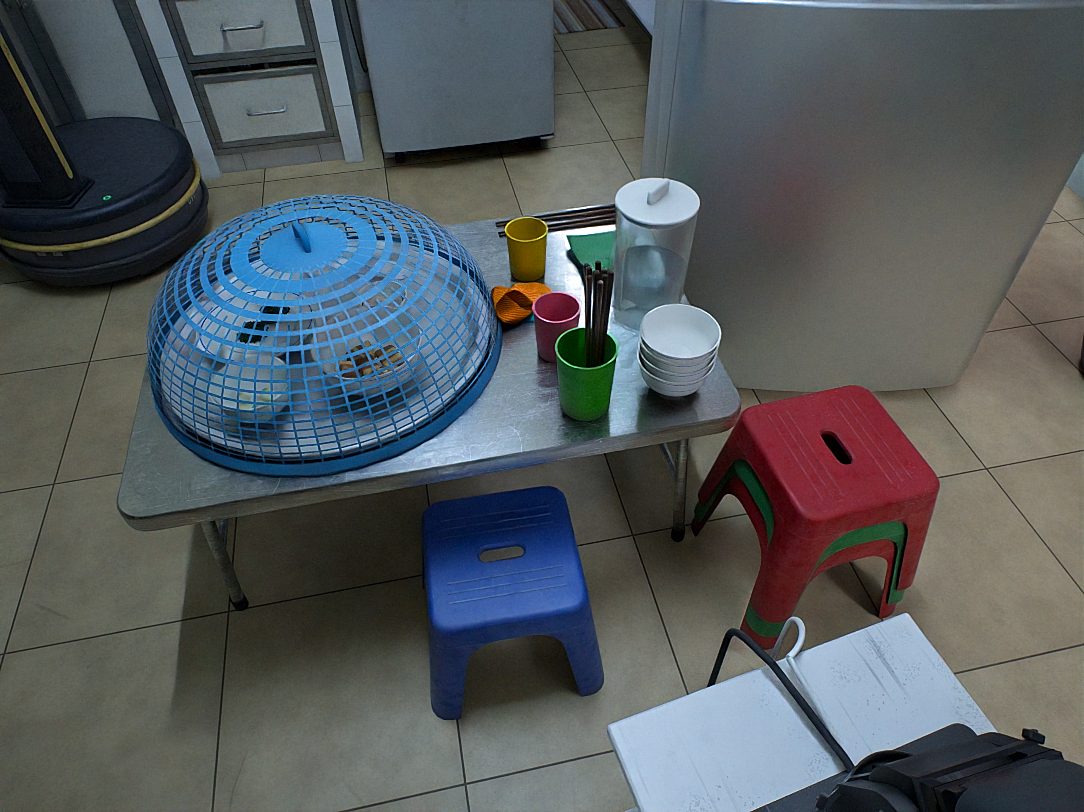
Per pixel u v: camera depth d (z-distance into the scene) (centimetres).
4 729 129.8
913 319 160.1
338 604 145.1
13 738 128.8
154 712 131.4
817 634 139.4
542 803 120.5
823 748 46.5
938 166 134.1
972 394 180.3
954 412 176.5
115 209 197.3
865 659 50.3
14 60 175.6
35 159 186.8
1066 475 163.4
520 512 128.1
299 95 240.4
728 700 48.6
